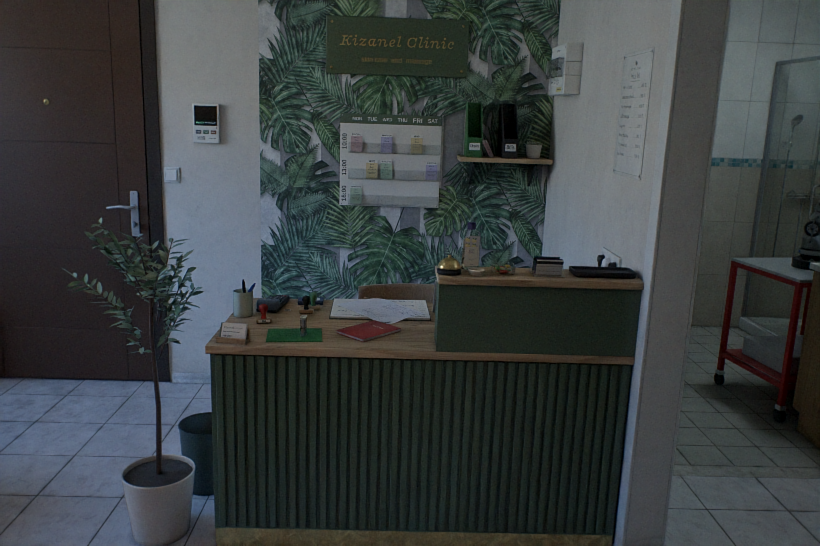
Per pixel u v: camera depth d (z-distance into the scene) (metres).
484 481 2.393
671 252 2.164
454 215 3.772
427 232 3.789
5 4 3.491
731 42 4.947
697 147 2.097
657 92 2.202
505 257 3.826
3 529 2.525
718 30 2.026
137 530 2.446
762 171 5.121
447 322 2.266
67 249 3.759
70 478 2.885
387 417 2.337
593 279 2.261
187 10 3.527
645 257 2.232
